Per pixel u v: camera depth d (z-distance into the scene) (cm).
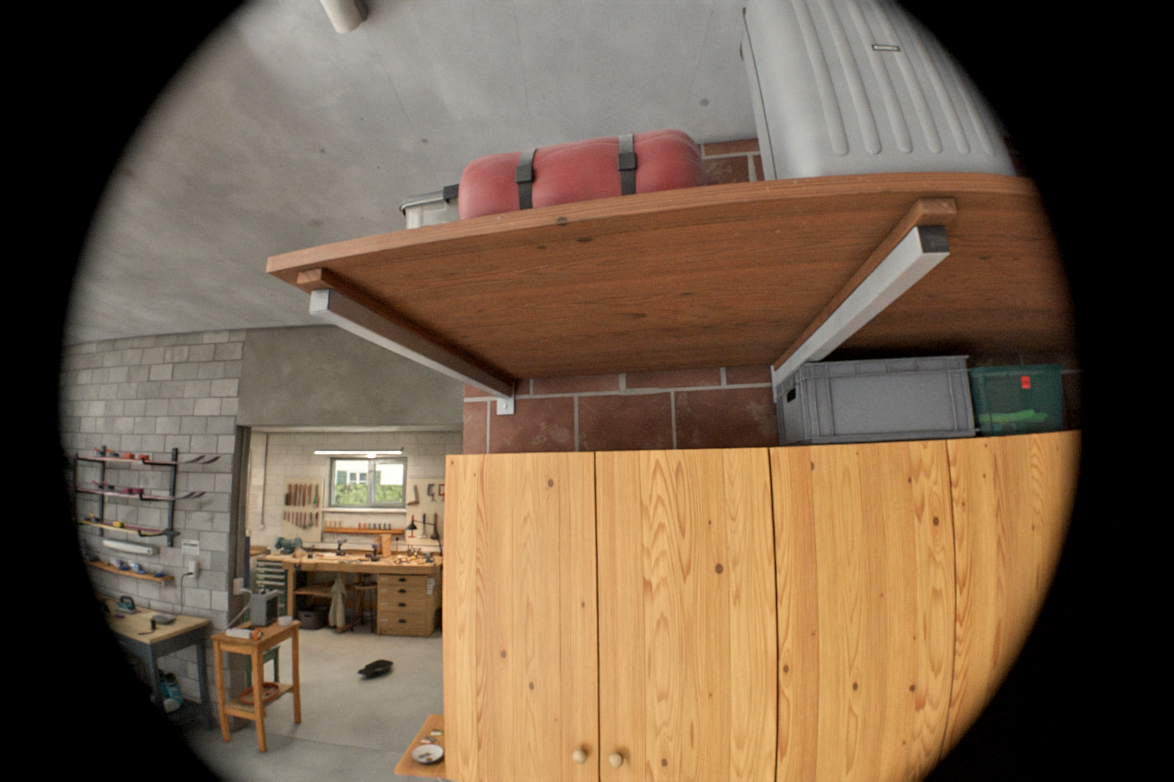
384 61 112.9
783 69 63.1
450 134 143.6
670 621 98.3
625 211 54.9
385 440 616.2
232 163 146.9
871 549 91.3
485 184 65.3
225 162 145.8
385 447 568.3
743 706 91.9
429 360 99.3
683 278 73.3
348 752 276.8
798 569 94.1
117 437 315.6
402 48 109.3
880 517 91.9
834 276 71.7
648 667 97.6
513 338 104.6
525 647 104.3
